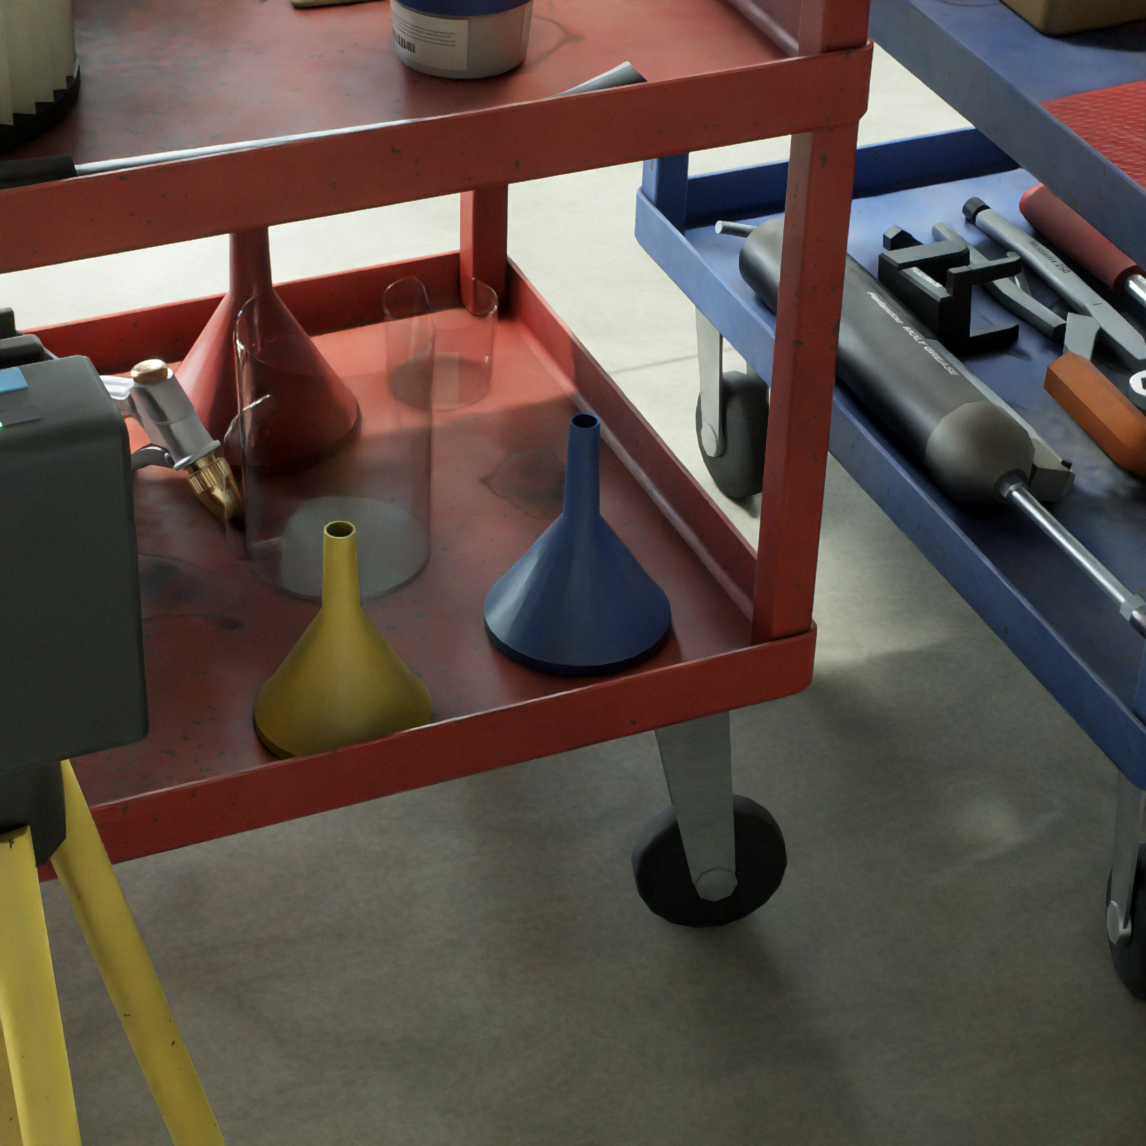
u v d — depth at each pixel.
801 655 1.547
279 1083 1.585
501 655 1.577
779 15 1.431
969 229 2.033
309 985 1.648
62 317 2.249
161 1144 1.545
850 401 1.840
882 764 1.827
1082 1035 1.633
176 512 1.681
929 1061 1.613
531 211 2.413
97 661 0.854
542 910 1.706
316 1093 1.579
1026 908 1.720
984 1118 1.578
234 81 1.376
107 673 0.858
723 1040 1.622
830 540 2.030
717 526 1.639
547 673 1.565
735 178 2.025
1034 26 1.639
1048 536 1.722
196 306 1.814
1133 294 1.941
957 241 1.946
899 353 1.784
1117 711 1.536
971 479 1.710
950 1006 1.650
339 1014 1.630
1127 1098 1.594
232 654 1.571
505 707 1.483
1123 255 1.956
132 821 1.421
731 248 2.000
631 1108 1.577
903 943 1.692
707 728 1.595
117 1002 1.092
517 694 1.549
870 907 1.717
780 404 1.465
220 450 1.710
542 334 1.834
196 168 1.236
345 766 1.458
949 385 1.750
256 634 1.586
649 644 1.574
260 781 1.441
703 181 2.015
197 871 1.725
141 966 1.080
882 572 2.000
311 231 2.374
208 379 1.711
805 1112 1.578
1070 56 1.615
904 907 1.718
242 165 1.244
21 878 0.956
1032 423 1.825
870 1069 1.607
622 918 1.703
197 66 1.388
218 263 2.326
